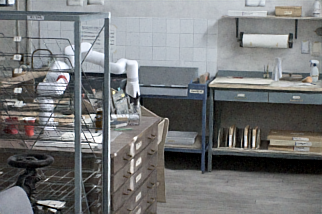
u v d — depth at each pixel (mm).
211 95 7962
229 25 8554
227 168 8267
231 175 7960
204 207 6787
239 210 6710
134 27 8753
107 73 4391
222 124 8726
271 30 8473
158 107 8842
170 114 8826
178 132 8505
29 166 2477
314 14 8206
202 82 7945
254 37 8328
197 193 7246
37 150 4648
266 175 7981
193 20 8612
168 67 8636
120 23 8778
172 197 7096
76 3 8851
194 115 8774
